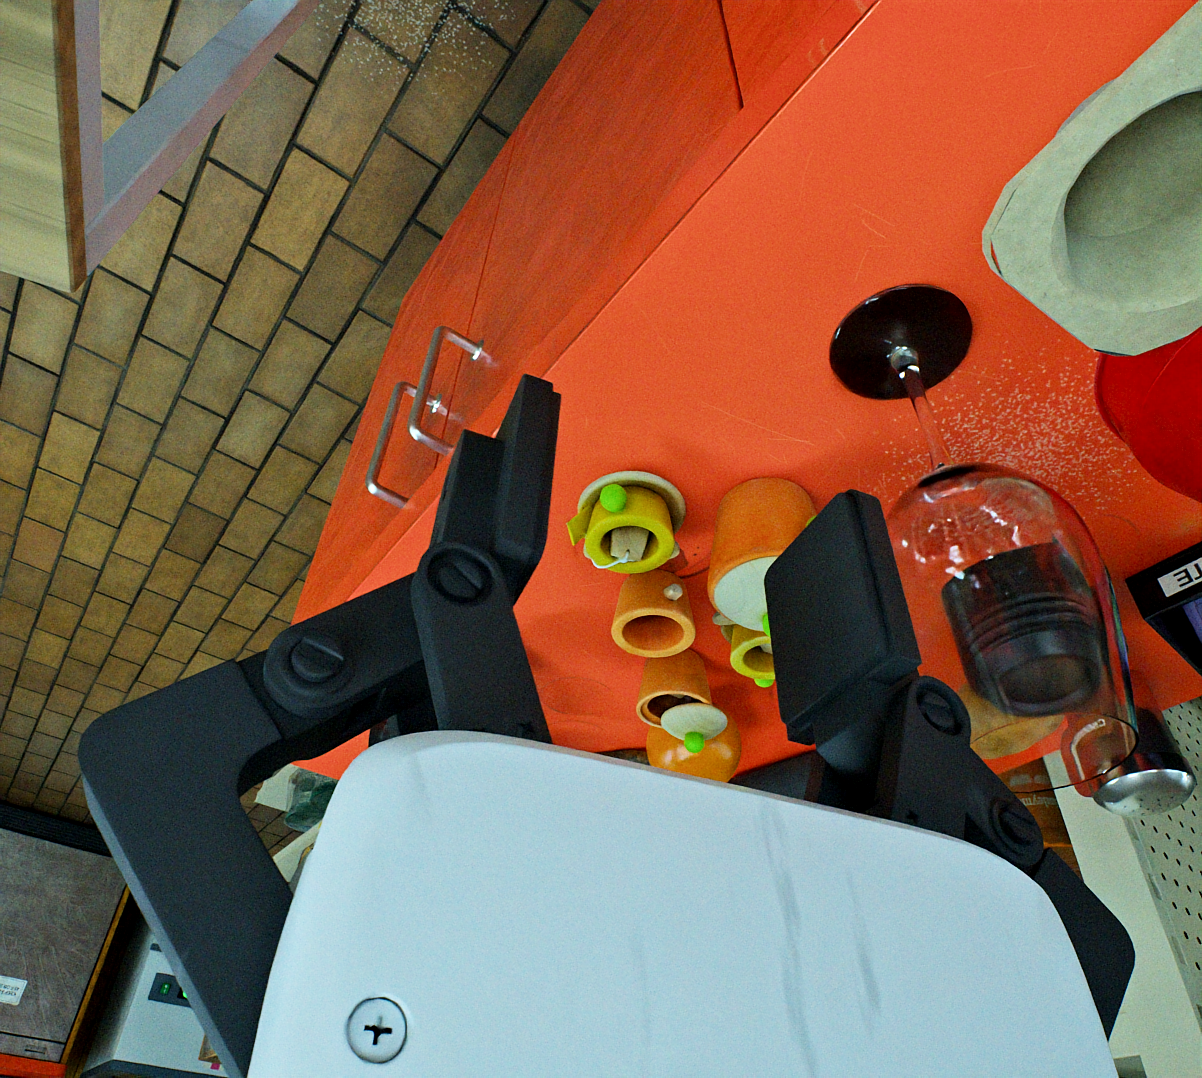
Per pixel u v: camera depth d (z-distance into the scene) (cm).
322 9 107.3
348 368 152.5
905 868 10.0
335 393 157.1
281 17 58.9
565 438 47.4
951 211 36.2
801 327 41.1
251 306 143.0
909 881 9.9
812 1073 7.7
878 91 32.6
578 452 48.2
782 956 8.5
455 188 125.5
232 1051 7.6
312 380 154.9
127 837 8.3
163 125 45.5
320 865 7.8
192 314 144.7
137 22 109.0
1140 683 61.7
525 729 10.1
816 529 16.2
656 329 41.6
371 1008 7.0
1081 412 44.3
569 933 7.8
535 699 10.3
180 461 172.8
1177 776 56.5
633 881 8.4
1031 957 9.9
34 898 306.6
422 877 7.7
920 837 10.5
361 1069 6.6
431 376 63.3
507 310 66.8
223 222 131.1
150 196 44.7
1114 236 36.1
